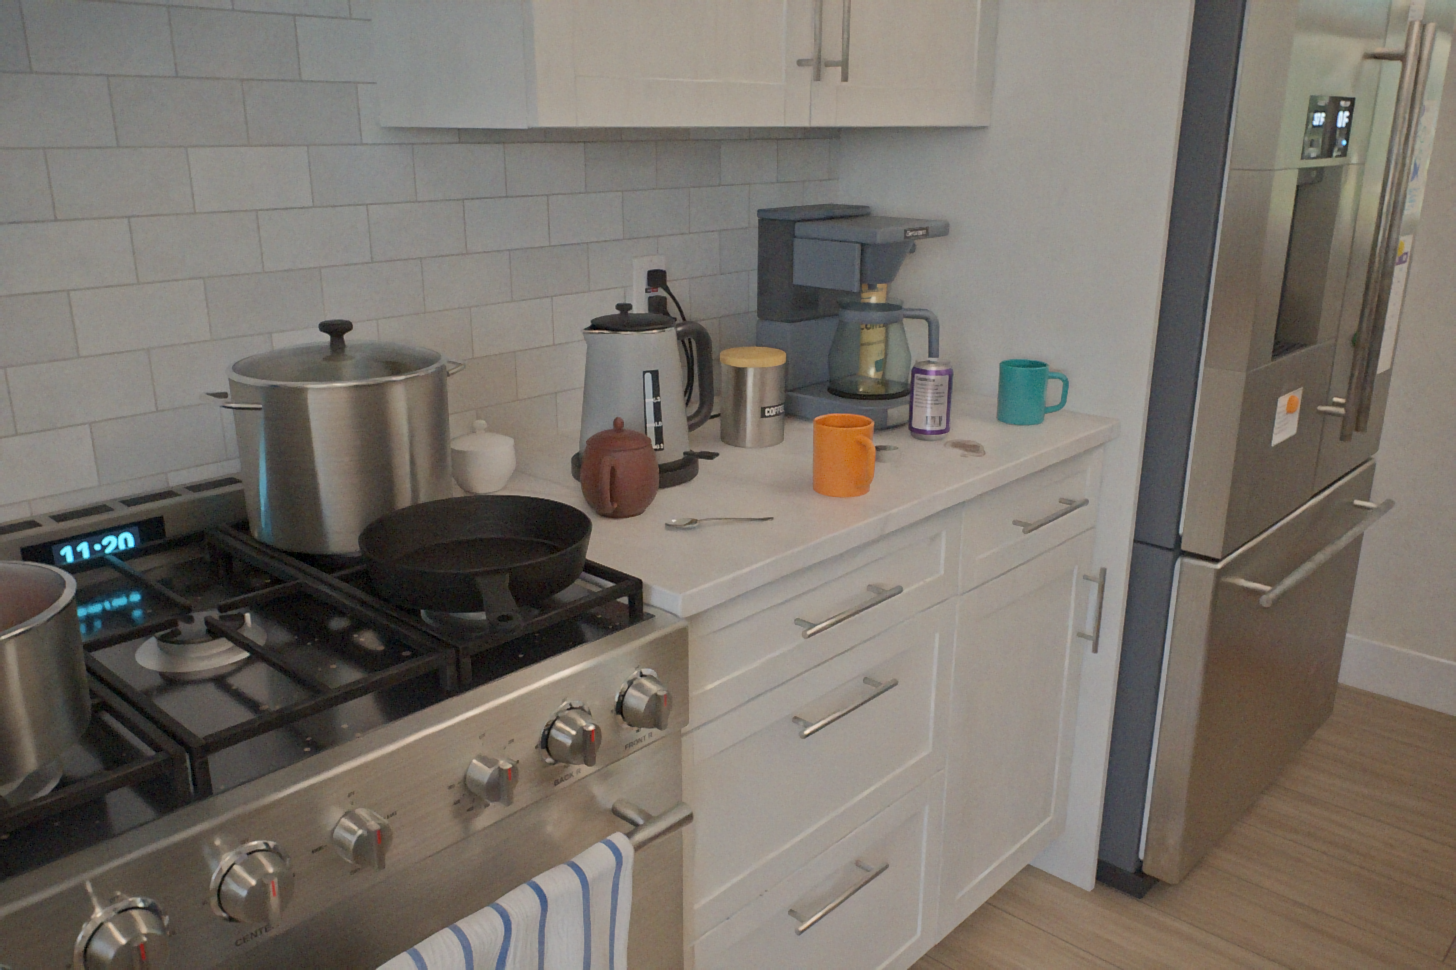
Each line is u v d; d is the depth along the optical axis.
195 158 1.388
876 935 1.793
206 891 0.889
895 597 1.621
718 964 1.498
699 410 1.722
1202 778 2.143
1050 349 2.055
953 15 1.900
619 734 1.193
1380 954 2.085
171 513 1.373
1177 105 1.820
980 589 1.797
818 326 2.001
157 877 0.858
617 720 1.183
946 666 1.768
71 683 0.896
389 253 1.600
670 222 1.973
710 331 2.100
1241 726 2.258
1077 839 2.240
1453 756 2.736
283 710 0.962
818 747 1.566
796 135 2.161
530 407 1.834
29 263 1.283
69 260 1.312
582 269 1.854
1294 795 2.574
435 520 1.326
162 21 1.331
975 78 1.974
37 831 0.865
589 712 1.150
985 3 1.949
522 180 1.736
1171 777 2.119
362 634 1.195
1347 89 1.946
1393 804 2.542
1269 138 1.776
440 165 1.630
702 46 1.512
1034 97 1.974
